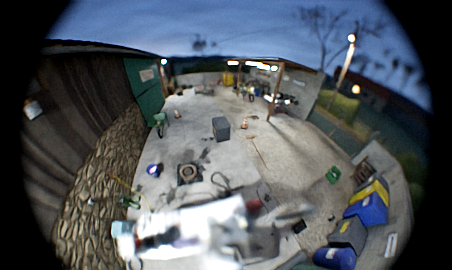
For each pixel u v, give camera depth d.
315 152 2.644
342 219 1.022
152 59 3.259
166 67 5.912
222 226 0.803
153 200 1.509
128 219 1.080
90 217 0.423
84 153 0.645
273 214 1.453
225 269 0.467
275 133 3.330
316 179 1.921
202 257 0.360
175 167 2.171
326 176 1.924
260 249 1.006
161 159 2.306
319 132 3.581
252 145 2.842
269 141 2.997
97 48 0.491
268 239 1.121
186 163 2.284
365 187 1.049
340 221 0.956
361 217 0.641
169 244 0.606
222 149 2.688
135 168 1.950
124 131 1.760
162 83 5.353
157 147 2.615
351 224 0.648
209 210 0.948
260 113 4.462
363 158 1.724
